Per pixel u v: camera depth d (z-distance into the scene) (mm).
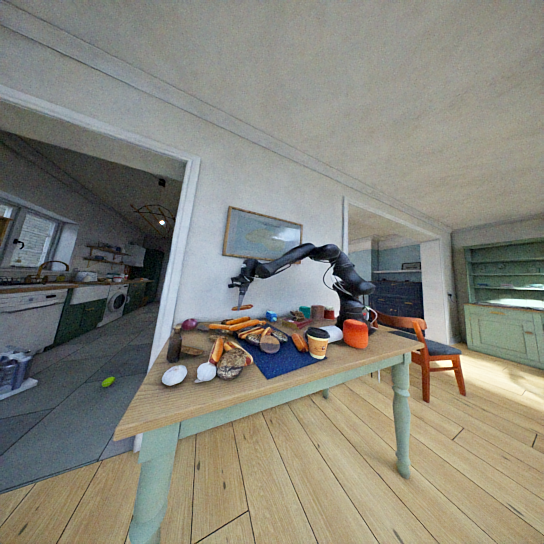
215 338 554
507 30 568
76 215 2061
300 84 754
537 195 1501
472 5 522
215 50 656
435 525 480
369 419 850
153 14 574
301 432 756
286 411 873
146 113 779
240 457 636
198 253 825
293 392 401
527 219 1922
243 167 989
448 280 2303
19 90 598
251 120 937
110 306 2157
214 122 925
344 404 947
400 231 2057
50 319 1324
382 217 1669
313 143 1069
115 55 687
